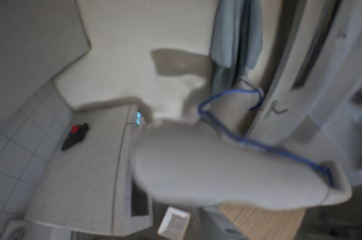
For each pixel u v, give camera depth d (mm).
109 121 410
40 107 298
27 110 238
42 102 310
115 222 177
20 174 169
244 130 1065
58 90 411
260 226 295
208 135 134
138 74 490
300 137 1553
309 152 1328
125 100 562
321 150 1306
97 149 317
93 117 424
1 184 113
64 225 139
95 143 333
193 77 566
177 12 360
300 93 679
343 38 413
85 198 202
